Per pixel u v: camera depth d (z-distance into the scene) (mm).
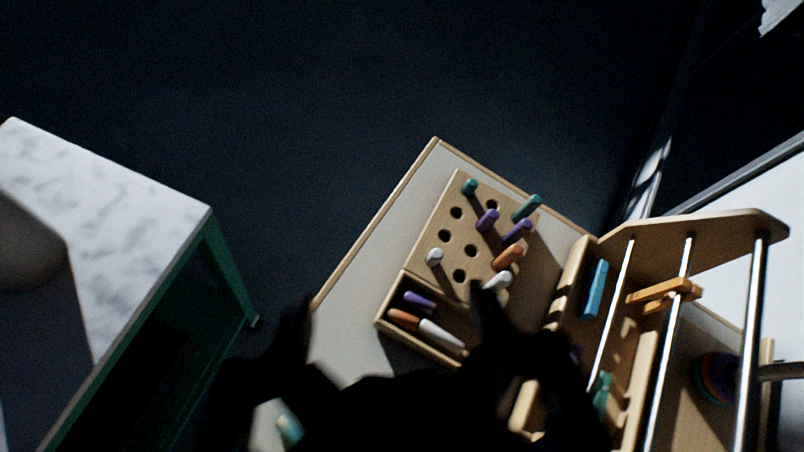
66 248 554
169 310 1044
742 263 899
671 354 474
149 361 900
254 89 1649
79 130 1433
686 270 528
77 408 507
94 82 1523
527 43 2094
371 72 1807
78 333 517
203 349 1022
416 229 669
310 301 221
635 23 2351
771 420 647
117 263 560
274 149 1551
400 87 1803
